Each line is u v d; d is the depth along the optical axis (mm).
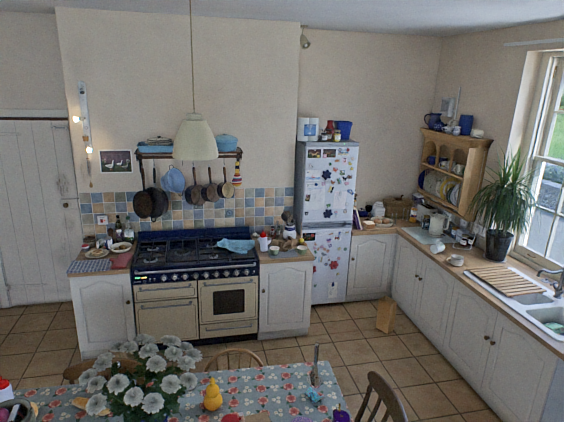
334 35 4273
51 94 3875
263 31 3652
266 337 4003
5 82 3763
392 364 3718
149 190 3799
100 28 3371
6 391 2095
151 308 3530
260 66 3740
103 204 3814
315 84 4389
